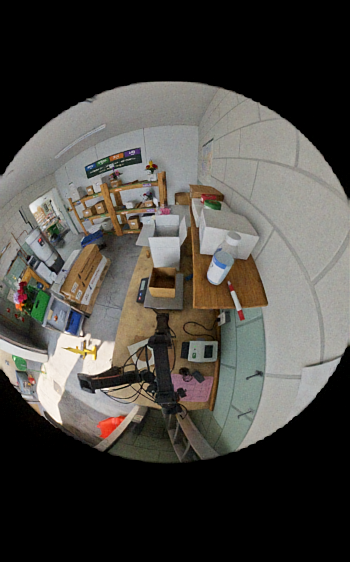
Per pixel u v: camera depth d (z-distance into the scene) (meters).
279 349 0.168
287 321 0.177
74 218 2.839
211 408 0.316
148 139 1.181
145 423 0.395
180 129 0.951
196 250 0.429
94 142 0.902
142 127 0.865
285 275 0.216
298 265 0.164
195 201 0.613
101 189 1.774
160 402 0.211
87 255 1.588
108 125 0.461
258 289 0.314
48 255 1.827
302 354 0.079
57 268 2.214
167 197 2.392
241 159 0.312
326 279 0.068
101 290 1.909
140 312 0.825
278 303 0.233
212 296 0.315
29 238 1.154
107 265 2.200
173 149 1.390
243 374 0.279
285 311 0.196
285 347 0.149
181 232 0.853
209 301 0.307
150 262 1.118
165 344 0.349
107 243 2.745
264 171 0.205
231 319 0.554
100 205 2.200
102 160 1.468
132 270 2.158
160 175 1.595
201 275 0.361
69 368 0.945
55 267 2.137
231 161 0.419
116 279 2.047
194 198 0.652
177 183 2.071
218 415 0.225
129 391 0.451
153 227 0.963
